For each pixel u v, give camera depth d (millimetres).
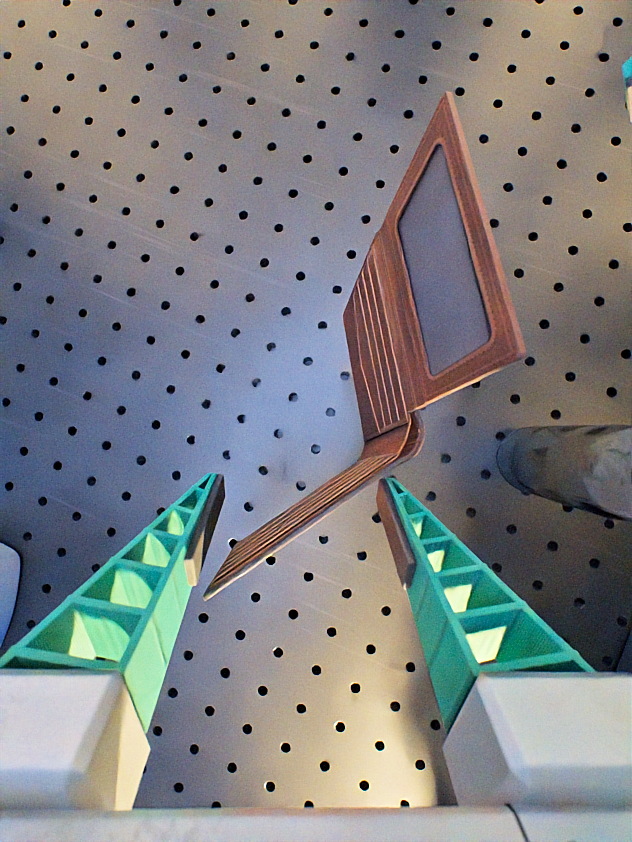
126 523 207
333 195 209
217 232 212
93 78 222
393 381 103
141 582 68
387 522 91
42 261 218
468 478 196
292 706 196
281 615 199
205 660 200
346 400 203
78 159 220
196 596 202
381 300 104
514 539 193
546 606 190
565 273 199
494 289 57
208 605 201
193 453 206
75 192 219
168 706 200
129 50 222
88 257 217
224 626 200
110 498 208
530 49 207
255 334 208
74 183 220
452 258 68
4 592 198
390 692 193
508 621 62
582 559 191
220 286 211
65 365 214
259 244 210
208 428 207
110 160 219
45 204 220
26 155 223
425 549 77
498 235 202
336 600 197
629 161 200
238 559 91
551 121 204
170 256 213
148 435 209
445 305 72
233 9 219
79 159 220
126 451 209
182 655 201
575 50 205
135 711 52
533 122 204
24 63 226
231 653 199
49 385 214
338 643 196
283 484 202
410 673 193
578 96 203
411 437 99
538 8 208
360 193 208
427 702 192
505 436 196
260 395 206
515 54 207
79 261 217
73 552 208
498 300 56
